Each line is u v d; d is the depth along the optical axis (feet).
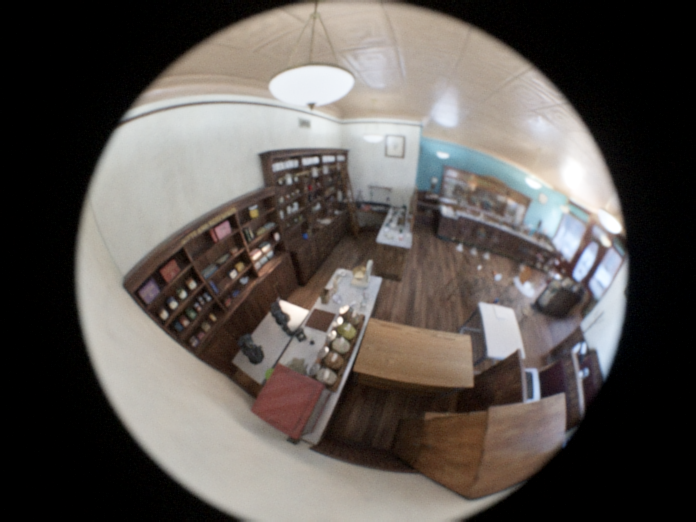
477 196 18.074
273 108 4.993
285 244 9.081
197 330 4.659
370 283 7.194
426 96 4.988
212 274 4.770
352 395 5.861
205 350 4.308
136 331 1.078
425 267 12.754
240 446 0.986
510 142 6.586
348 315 5.415
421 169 19.707
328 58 2.322
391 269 10.949
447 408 4.861
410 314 9.299
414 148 11.232
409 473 1.513
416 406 5.231
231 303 5.984
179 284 3.820
